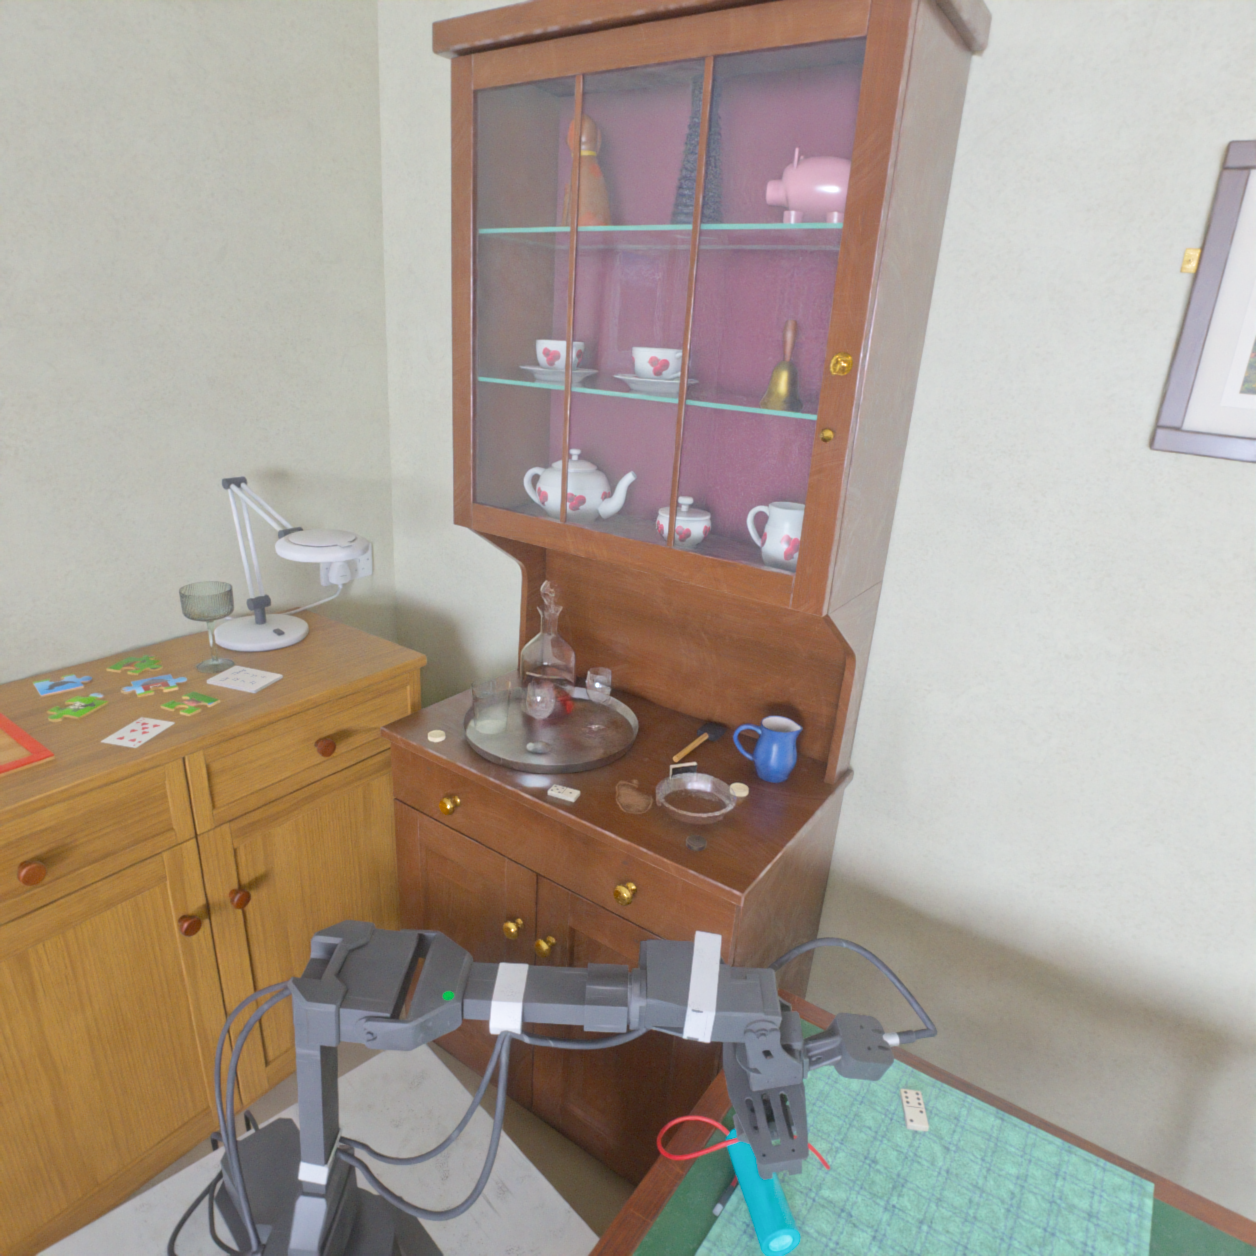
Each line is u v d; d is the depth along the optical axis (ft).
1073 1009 4.462
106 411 4.689
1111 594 3.836
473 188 4.211
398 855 5.230
